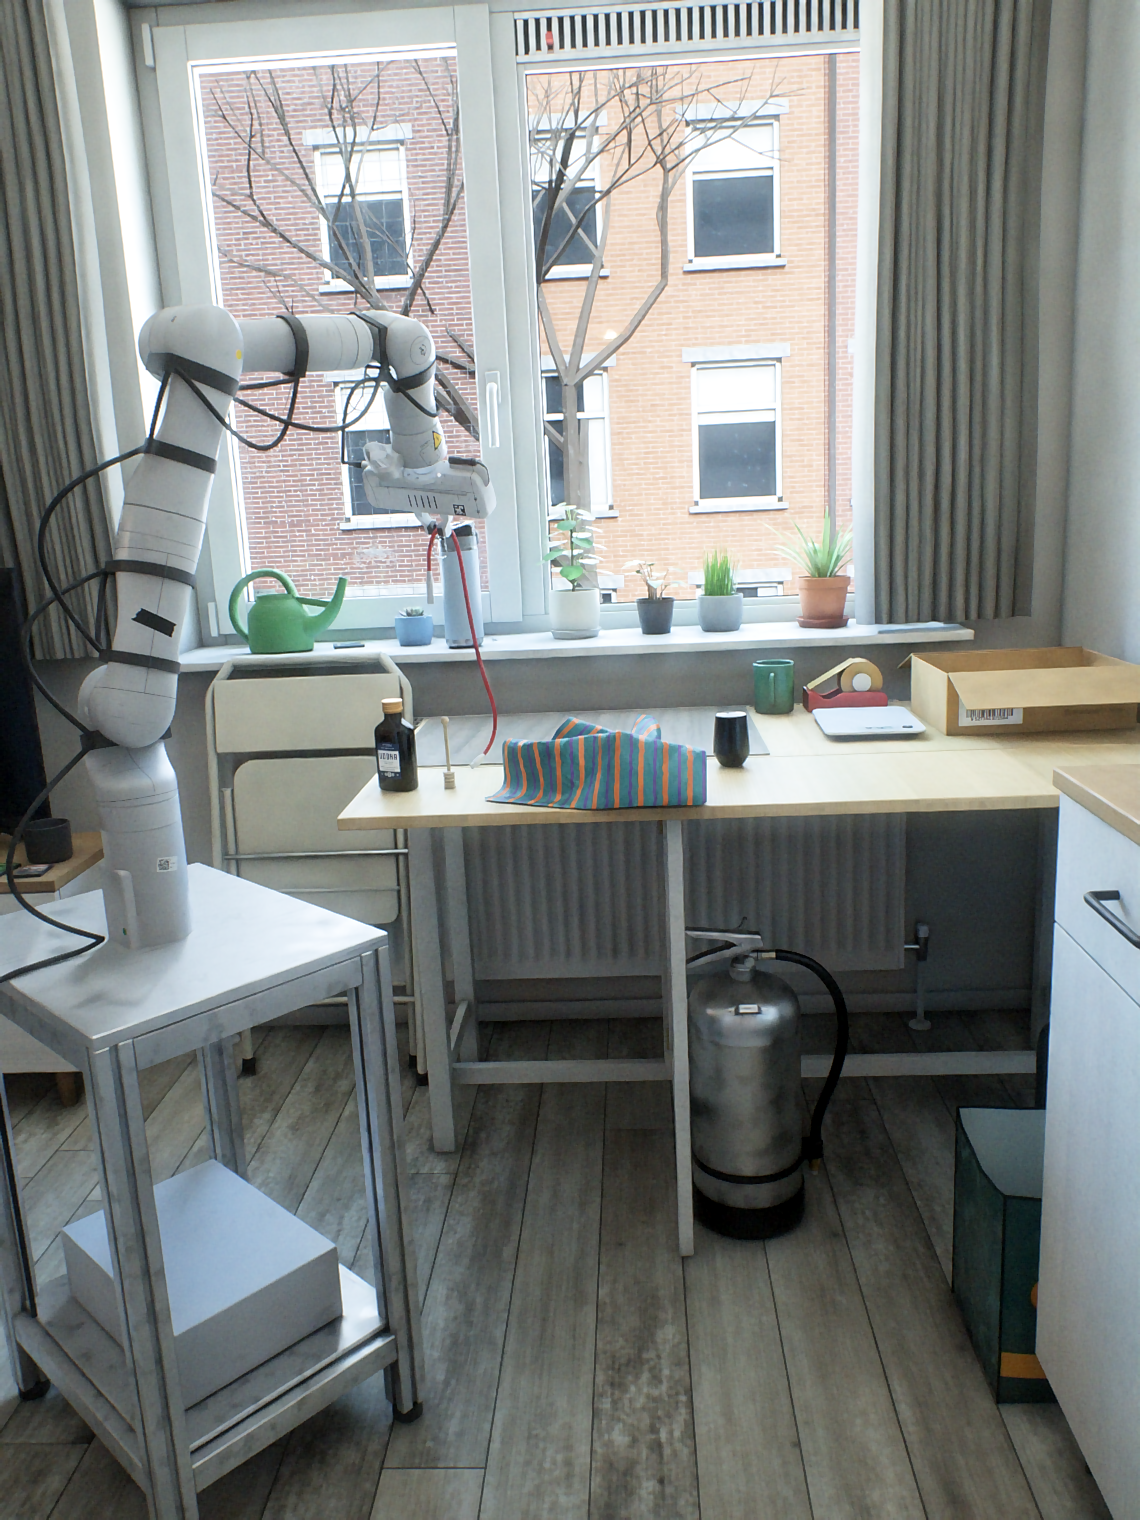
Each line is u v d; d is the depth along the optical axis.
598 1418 1.533
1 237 2.309
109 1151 1.193
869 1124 2.202
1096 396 2.231
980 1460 1.439
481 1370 1.628
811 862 2.480
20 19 2.222
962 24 2.147
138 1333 1.240
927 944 2.542
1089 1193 1.231
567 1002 2.695
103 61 2.322
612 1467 1.455
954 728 2.013
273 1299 1.447
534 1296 1.773
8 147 2.272
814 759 1.889
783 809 1.646
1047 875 2.355
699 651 2.513
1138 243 2.026
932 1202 1.956
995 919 2.613
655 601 2.510
